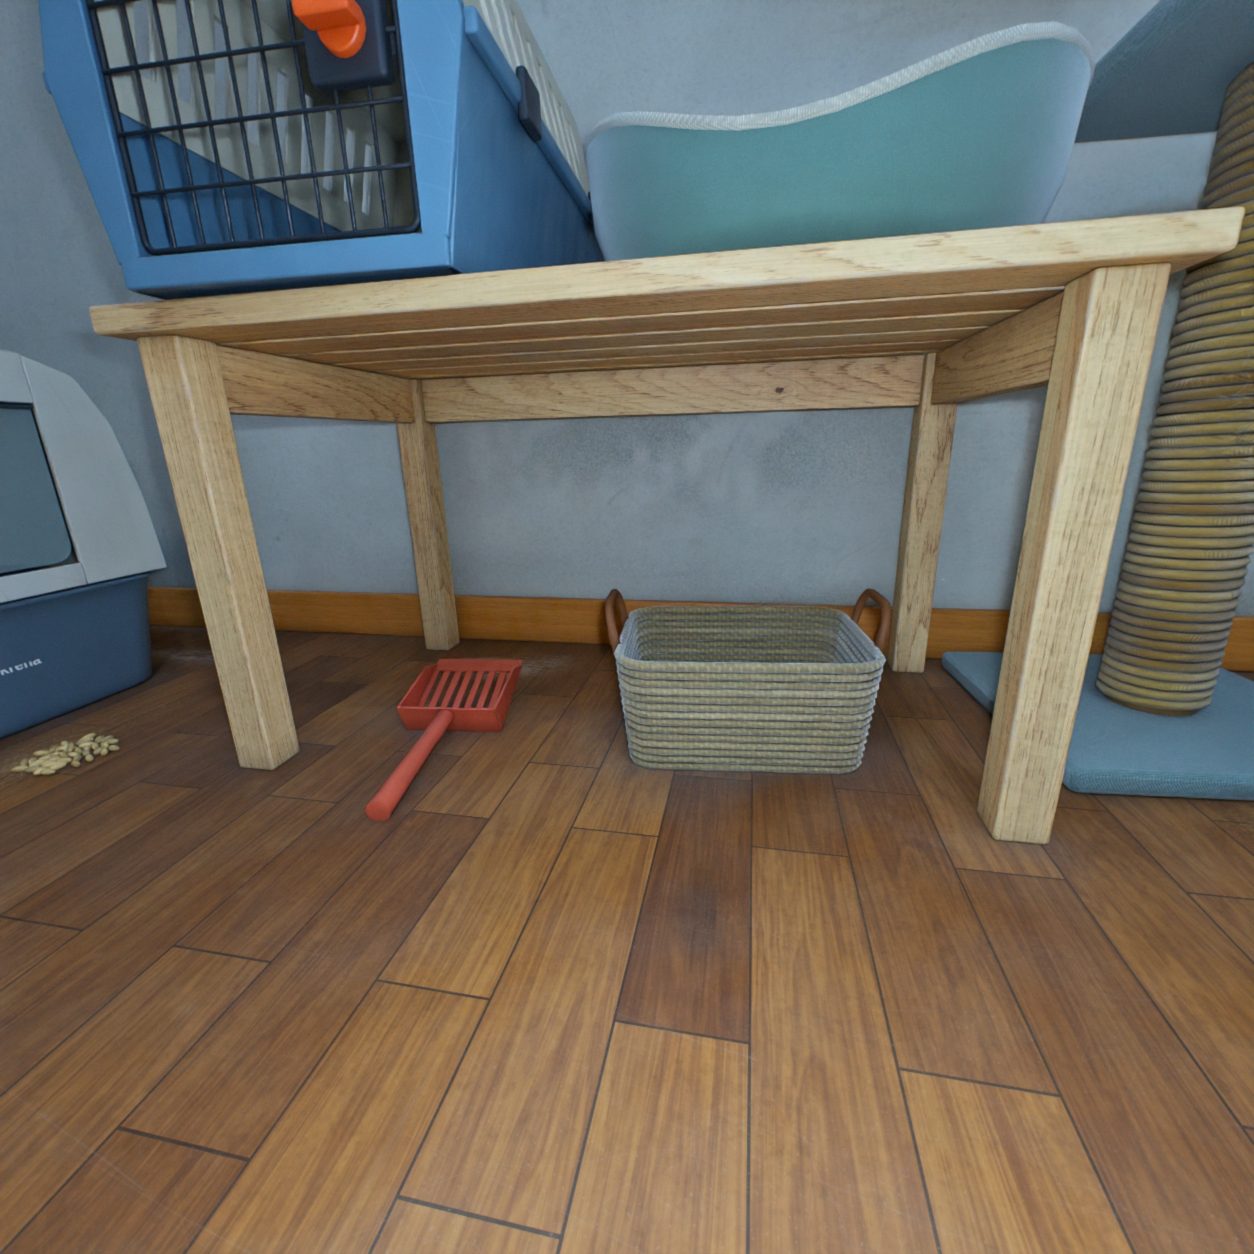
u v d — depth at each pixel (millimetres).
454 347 548
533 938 365
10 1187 247
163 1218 236
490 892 404
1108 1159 247
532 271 377
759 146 354
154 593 1037
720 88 680
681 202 393
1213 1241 221
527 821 479
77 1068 294
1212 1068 281
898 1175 244
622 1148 255
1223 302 486
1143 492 566
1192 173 622
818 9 643
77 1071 293
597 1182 244
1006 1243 222
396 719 667
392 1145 258
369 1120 268
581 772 549
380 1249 225
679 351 606
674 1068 287
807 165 351
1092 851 429
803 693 505
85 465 692
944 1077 280
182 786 543
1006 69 339
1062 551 377
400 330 475
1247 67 466
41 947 368
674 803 498
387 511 917
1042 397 706
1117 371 345
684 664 505
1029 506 403
